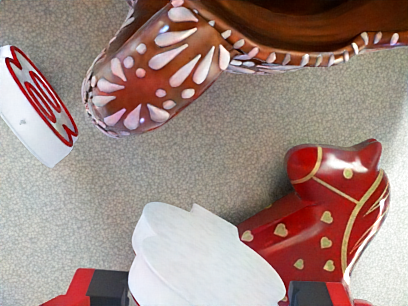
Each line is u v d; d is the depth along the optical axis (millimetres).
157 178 313
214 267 175
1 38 280
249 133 315
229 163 318
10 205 304
